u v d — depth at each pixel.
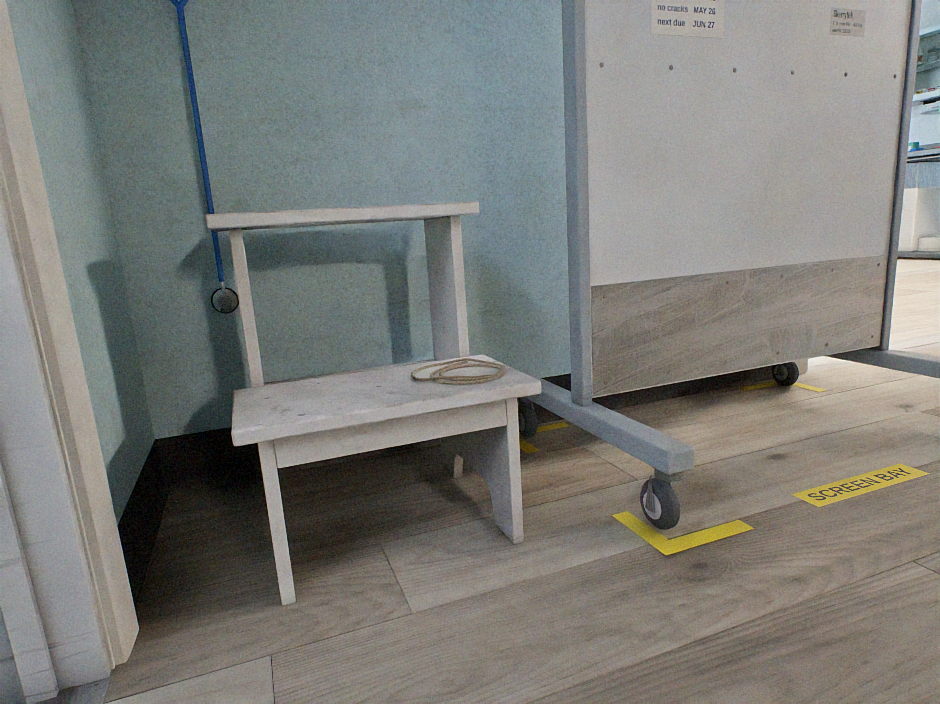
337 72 1.093
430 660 0.645
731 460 1.112
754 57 1.038
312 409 0.738
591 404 1.042
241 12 1.021
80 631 0.630
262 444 0.712
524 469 1.131
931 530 0.834
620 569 0.789
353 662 0.649
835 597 0.705
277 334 1.141
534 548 0.854
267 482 0.722
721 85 1.024
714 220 1.072
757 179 1.090
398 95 1.140
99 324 0.820
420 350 1.251
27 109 0.594
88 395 0.660
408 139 1.162
